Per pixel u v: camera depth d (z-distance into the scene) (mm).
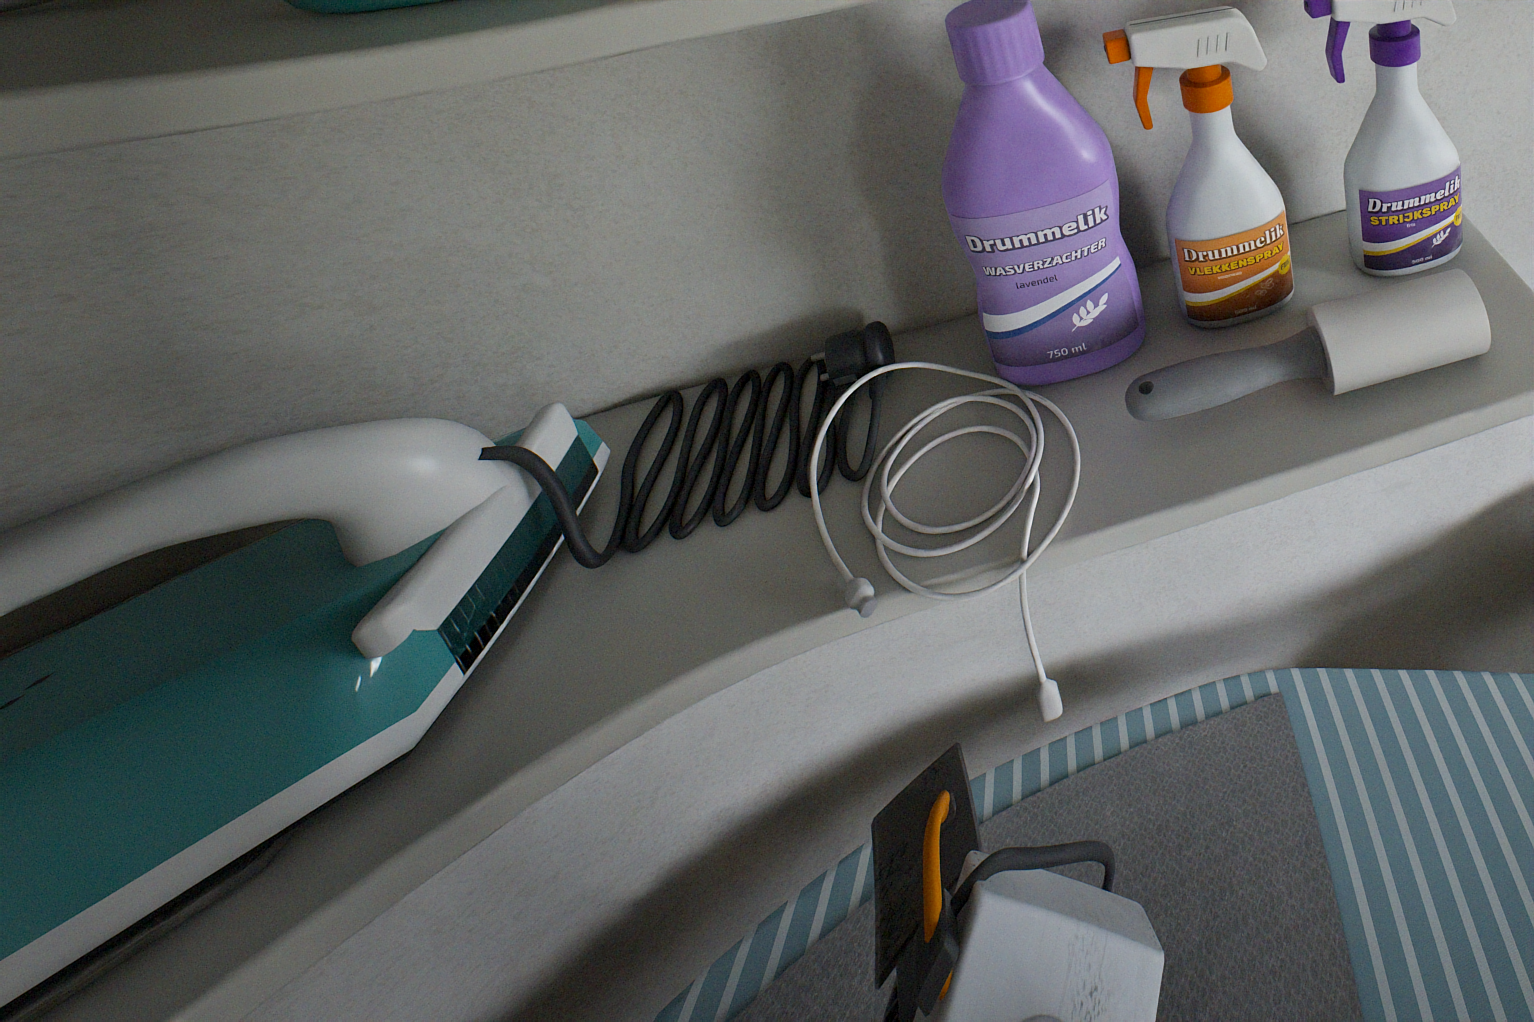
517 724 444
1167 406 510
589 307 574
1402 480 845
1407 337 521
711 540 498
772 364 625
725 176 566
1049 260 536
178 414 544
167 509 424
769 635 445
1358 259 630
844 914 690
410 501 443
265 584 456
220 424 550
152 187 498
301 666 428
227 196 505
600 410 604
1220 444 517
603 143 538
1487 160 723
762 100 554
